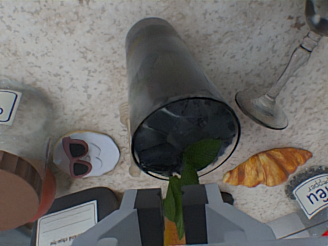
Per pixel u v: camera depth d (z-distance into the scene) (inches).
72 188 17.41
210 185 4.59
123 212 4.11
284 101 15.86
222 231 3.86
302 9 12.71
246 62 13.94
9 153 9.62
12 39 11.54
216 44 13.10
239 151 17.78
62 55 12.28
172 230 16.14
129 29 12.05
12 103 11.25
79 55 12.39
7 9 10.84
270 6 12.40
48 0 10.88
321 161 19.74
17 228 17.36
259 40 13.33
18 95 11.75
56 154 15.07
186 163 7.99
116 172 17.18
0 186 9.43
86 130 14.82
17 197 9.87
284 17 12.82
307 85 15.42
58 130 14.63
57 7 11.09
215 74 14.07
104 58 12.65
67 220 16.18
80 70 12.82
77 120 14.44
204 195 4.34
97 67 12.86
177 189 8.16
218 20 12.43
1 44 11.59
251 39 13.23
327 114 17.02
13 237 17.74
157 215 4.22
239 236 3.32
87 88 13.42
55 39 11.82
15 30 11.35
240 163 18.49
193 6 11.89
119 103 14.21
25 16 11.09
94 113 14.34
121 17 11.70
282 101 15.83
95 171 16.29
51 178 14.42
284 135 17.53
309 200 18.37
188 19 12.19
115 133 15.34
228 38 13.02
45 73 12.65
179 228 7.77
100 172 16.40
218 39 12.97
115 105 14.25
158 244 4.36
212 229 4.08
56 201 17.51
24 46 11.79
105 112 14.41
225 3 12.02
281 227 22.82
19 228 17.48
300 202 18.92
